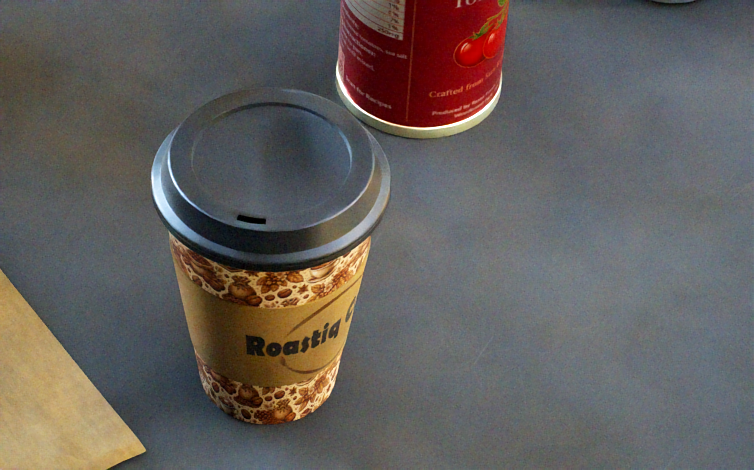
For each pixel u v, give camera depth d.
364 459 0.833
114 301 0.882
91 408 0.842
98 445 0.829
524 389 0.861
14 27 0.992
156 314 0.878
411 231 0.916
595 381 0.865
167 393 0.851
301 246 0.757
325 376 0.834
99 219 0.913
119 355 0.863
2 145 0.940
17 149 0.938
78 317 0.875
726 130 0.967
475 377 0.864
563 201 0.932
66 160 0.935
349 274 0.788
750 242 0.921
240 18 1.003
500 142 0.955
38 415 0.839
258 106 0.796
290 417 0.841
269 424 0.843
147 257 0.899
